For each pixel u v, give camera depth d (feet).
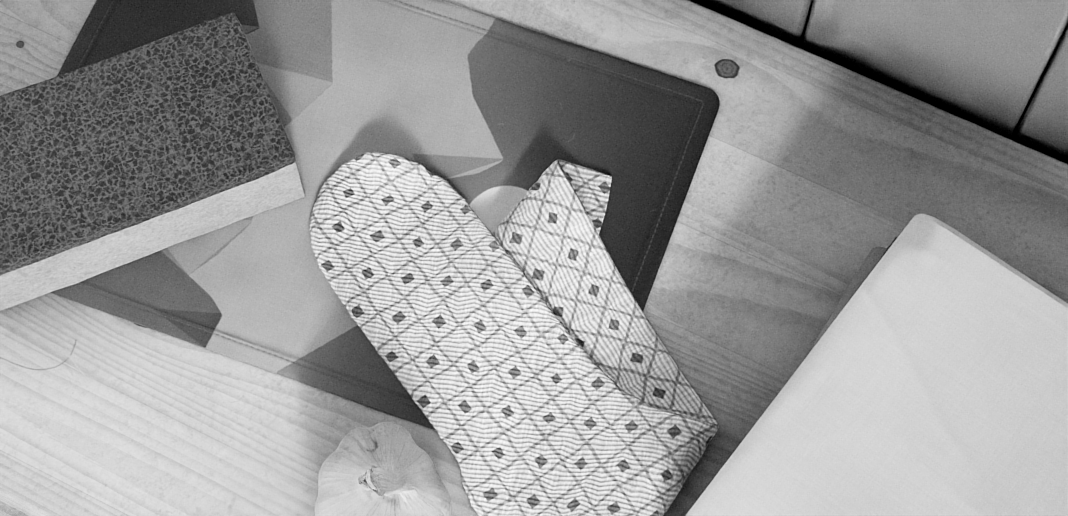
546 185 3.003
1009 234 3.035
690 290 2.997
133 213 2.874
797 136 3.098
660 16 3.180
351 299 2.976
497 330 2.937
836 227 3.038
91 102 2.939
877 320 2.779
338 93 3.120
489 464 2.879
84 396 2.929
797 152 3.087
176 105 2.938
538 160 3.076
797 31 3.180
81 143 2.914
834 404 2.732
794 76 3.139
